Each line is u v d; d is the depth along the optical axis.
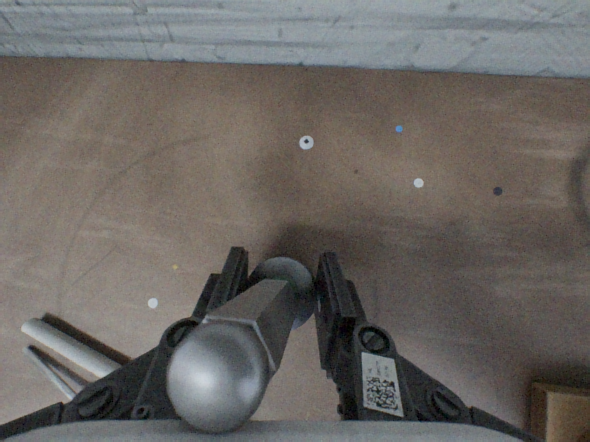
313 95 0.140
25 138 0.152
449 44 0.122
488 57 0.127
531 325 0.119
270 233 0.134
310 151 0.137
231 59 0.148
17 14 0.130
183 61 0.154
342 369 0.075
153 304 0.135
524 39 0.115
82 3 0.120
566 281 0.120
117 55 0.154
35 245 0.144
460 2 0.101
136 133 0.146
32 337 0.139
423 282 0.125
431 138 0.132
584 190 0.123
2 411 0.136
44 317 0.140
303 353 0.126
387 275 0.127
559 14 0.102
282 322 0.057
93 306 0.138
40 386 0.136
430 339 0.122
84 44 0.148
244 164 0.139
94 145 0.148
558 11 0.101
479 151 0.129
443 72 0.136
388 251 0.128
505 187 0.127
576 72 0.130
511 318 0.120
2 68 0.159
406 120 0.134
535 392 0.113
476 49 0.123
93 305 0.138
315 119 0.138
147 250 0.139
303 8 0.111
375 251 0.129
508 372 0.118
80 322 0.138
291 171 0.136
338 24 0.117
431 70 0.140
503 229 0.125
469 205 0.127
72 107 0.152
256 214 0.136
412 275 0.126
